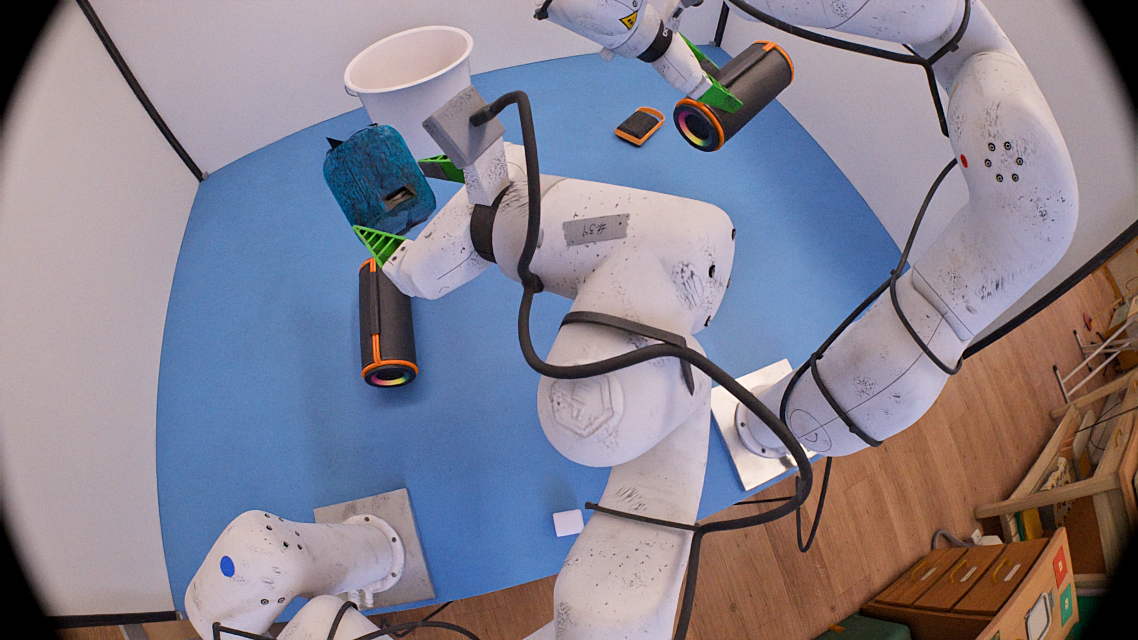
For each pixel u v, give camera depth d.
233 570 0.244
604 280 0.203
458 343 0.702
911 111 0.637
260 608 0.249
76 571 0.244
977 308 0.208
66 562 0.232
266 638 0.224
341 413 0.642
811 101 0.926
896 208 0.784
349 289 0.751
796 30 0.183
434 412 0.648
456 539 0.559
